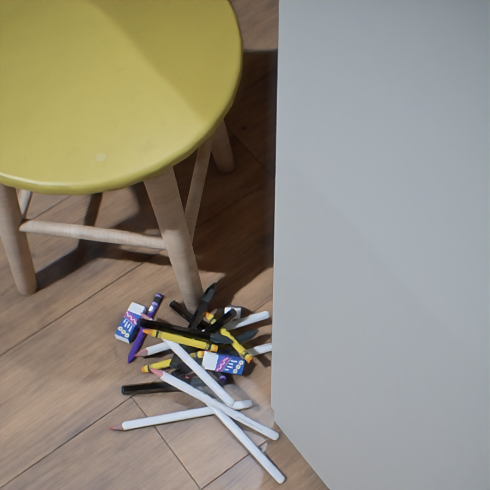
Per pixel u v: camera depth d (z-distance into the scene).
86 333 1.050
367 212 0.452
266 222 1.114
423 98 0.345
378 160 0.408
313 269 0.574
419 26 0.320
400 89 0.356
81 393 1.018
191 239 0.964
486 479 0.537
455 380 0.486
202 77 0.795
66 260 1.091
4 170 0.753
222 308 1.064
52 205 1.124
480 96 0.314
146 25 0.820
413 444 0.616
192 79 0.794
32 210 1.121
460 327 0.441
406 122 0.367
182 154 0.766
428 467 0.619
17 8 0.828
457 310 0.432
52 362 1.034
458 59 0.312
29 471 0.980
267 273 1.084
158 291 1.073
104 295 1.071
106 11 0.827
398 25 0.330
